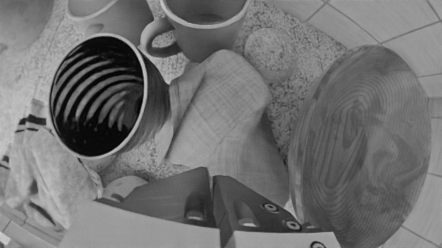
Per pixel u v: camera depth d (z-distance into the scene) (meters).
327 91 0.215
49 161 0.135
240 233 0.051
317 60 0.239
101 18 0.117
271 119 0.238
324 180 0.250
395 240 0.214
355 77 0.206
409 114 0.197
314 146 0.241
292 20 0.228
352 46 0.234
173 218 0.051
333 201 0.244
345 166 0.253
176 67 0.215
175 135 0.180
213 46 0.164
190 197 0.070
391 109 0.220
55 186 0.133
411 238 0.185
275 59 0.196
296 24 0.229
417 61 0.167
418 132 0.192
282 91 0.236
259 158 0.163
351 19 0.179
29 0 0.109
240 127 0.126
